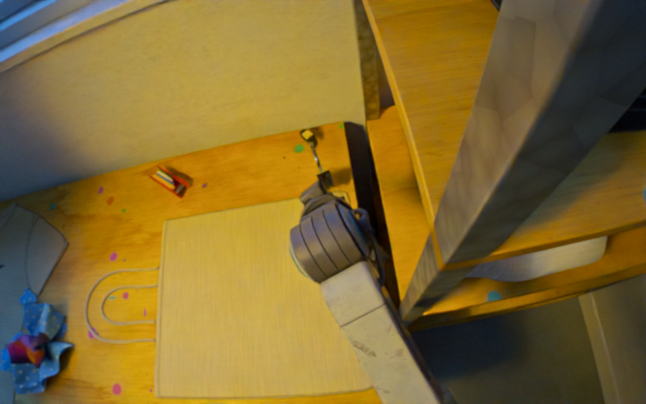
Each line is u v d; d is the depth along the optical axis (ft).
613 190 0.622
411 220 1.973
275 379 1.762
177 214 2.381
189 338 1.960
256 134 2.603
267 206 2.251
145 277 2.209
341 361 1.745
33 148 2.359
